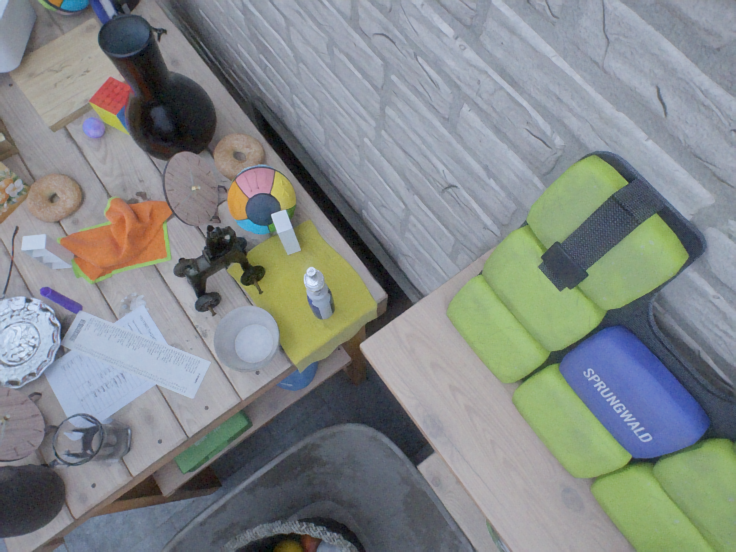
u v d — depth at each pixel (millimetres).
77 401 827
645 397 398
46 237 818
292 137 1120
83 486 788
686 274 389
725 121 296
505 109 456
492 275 477
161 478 1217
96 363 847
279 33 840
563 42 363
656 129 341
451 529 1161
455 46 463
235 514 1235
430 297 582
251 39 991
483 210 608
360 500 1343
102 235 908
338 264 898
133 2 1074
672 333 446
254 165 943
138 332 863
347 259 902
